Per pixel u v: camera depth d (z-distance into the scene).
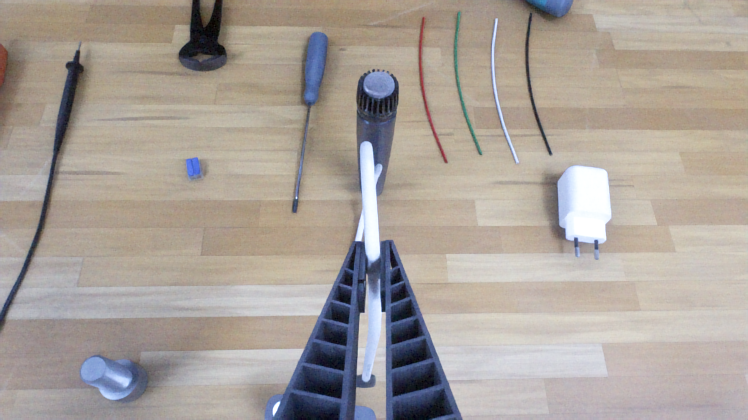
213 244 0.484
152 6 0.612
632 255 0.500
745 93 0.597
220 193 0.508
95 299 0.456
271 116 0.551
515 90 0.583
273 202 0.507
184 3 0.617
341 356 0.153
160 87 0.561
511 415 0.431
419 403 0.136
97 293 0.459
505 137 0.554
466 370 0.445
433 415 0.139
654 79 0.600
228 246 0.484
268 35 0.601
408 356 0.154
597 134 0.562
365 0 0.634
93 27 0.594
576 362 0.452
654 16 0.646
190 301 0.460
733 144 0.564
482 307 0.470
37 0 0.608
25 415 0.413
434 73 0.588
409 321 0.162
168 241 0.484
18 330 0.442
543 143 0.553
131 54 0.579
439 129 0.554
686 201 0.530
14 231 0.481
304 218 0.501
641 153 0.553
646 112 0.578
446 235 0.500
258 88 0.567
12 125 0.531
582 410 0.435
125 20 0.601
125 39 0.588
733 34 0.638
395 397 0.133
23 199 0.495
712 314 0.478
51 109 0.542
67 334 0.442
